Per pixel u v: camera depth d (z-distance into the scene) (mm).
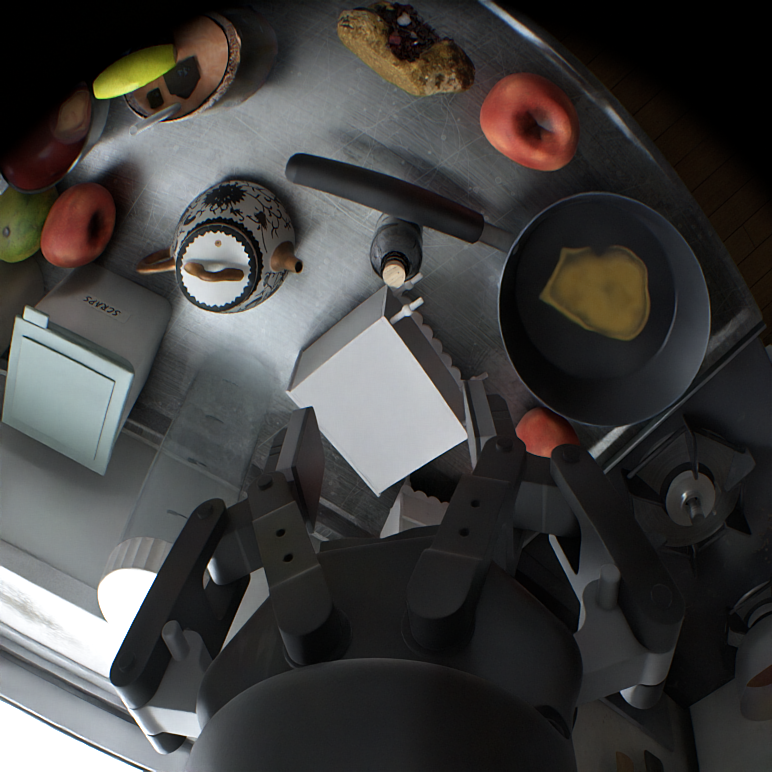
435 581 102
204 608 140
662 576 102
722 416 467
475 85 247
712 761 939
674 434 491
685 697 898
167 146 286
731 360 411
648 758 810
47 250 284
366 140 295
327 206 343
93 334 334
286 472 154
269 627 117
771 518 552
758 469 503
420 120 278
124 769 499
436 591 101
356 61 239
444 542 112
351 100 267
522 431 457
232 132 285
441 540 112
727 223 789
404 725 65
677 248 293
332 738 65
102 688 487
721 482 533
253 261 326
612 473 565
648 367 405
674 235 279
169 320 422
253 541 152
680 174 745
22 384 335
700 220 278
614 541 110
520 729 71
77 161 232
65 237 279
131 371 344
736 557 620
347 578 120
